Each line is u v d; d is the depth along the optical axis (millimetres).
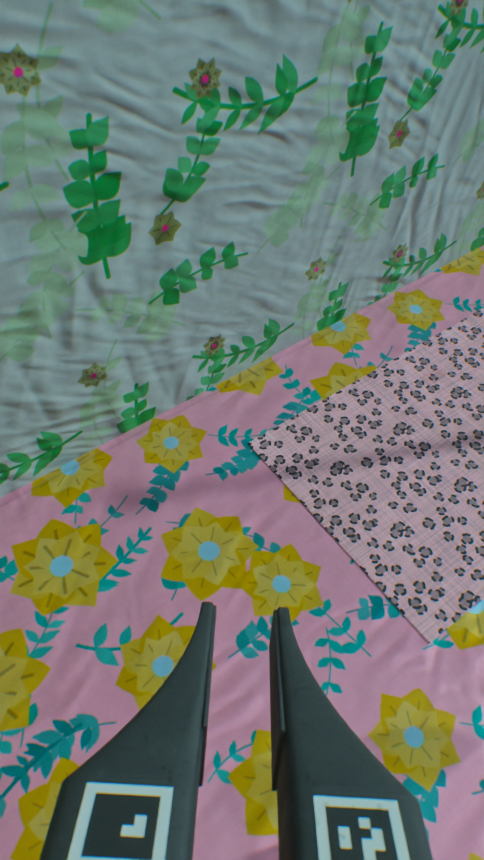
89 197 604
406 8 683
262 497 814
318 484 826
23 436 757
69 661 688
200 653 182
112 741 152
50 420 766
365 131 767
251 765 634
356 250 912
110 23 514
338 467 842
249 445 861
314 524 793
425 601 737
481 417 898
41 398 734
